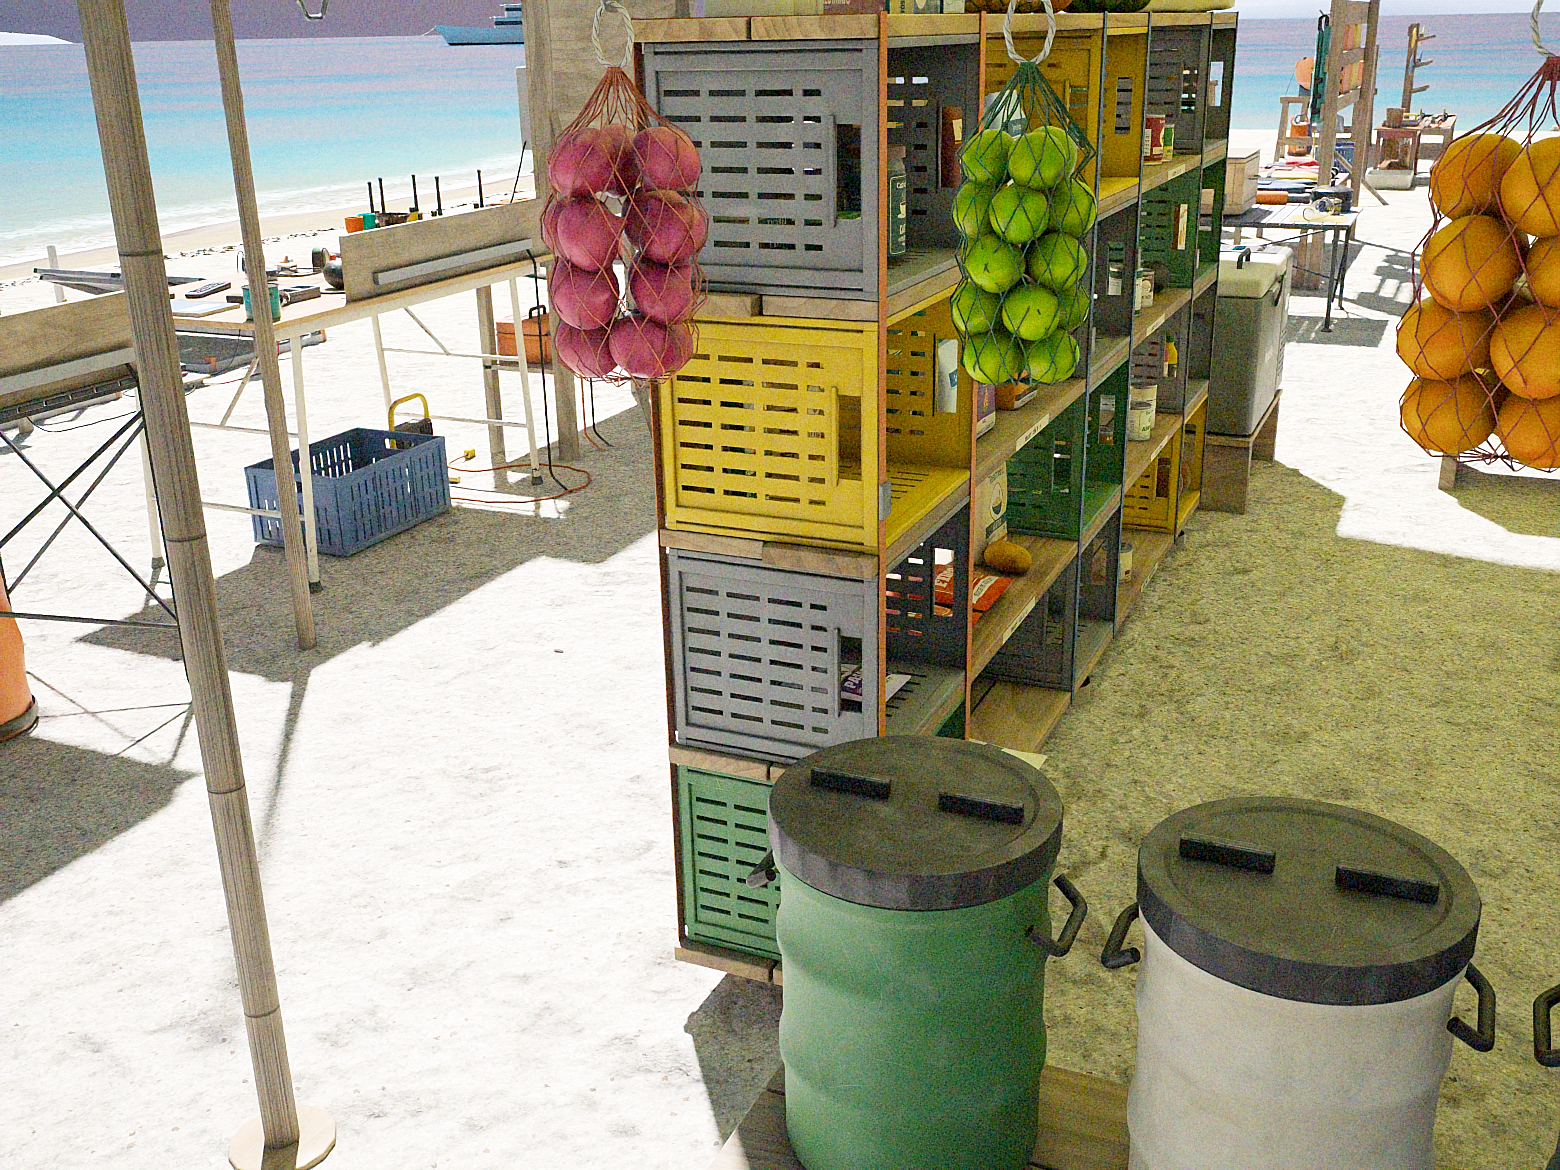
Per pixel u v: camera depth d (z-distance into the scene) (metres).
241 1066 2.197
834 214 1.827
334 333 7.610
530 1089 2.136
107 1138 2.059
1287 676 3.420
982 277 1.293
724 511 2.027
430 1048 2.227
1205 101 3.671
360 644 3.712
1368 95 9.700
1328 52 7.924
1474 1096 2.082
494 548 4.383
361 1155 2.017
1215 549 4.246
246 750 3.172
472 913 2.567
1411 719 3.198
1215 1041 1.490
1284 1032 1.444
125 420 5.954
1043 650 3.113
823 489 1.958
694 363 1.976
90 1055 2.228
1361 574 4.033
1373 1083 1.455
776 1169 1.807
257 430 4.005
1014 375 2.638
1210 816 1.662
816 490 1.962
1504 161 1.143
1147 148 3.458
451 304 8.355
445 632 3.775
